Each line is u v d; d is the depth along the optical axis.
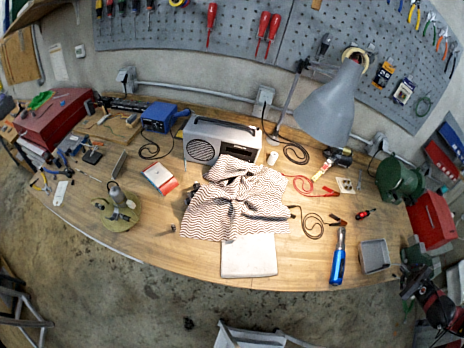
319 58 0.495
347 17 0.353
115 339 0.574
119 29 0.484
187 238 0.444
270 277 0.406
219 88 0.702
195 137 0.525
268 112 0.753
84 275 0.819
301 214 0.553
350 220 0.570
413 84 0.391
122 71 0.609
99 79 0.701
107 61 0.619
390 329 0.686
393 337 0.593
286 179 0.634
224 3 0.414
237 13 0.440
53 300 0.534
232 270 0.400
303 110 0.301
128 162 0.570
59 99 0.624
